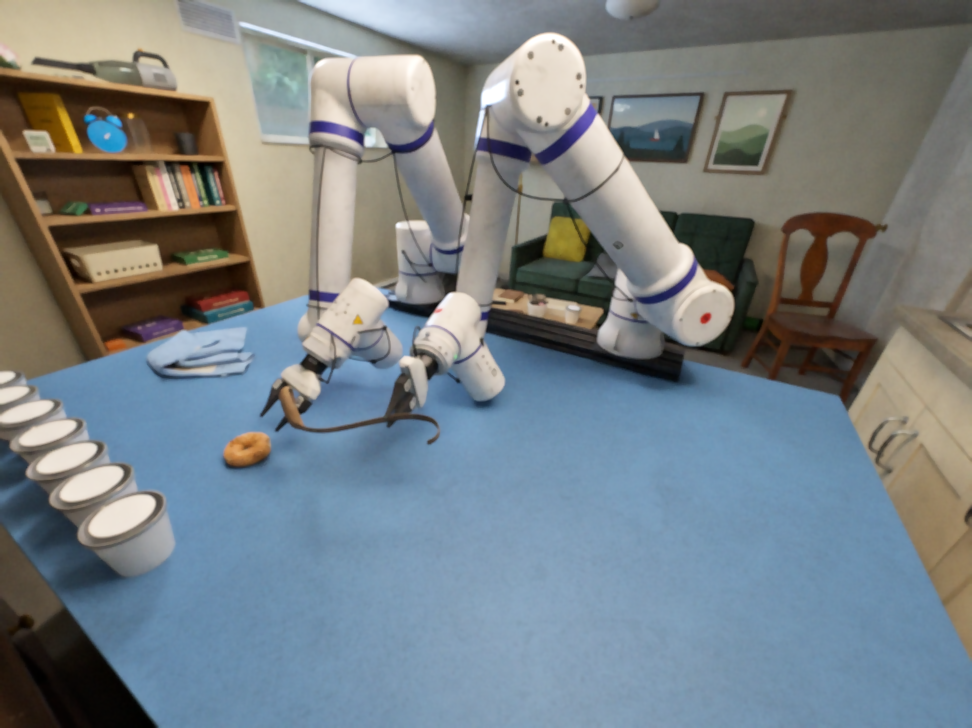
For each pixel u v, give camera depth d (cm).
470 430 88.3
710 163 318.9
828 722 43.7
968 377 84.5
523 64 60.6
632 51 315.1
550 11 237.3
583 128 68.1
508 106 65.7
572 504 70.3
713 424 93.6
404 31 286.4
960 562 77.5
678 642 50.5
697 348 303.7
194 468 75.0
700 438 88.6
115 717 96.4
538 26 264.7
